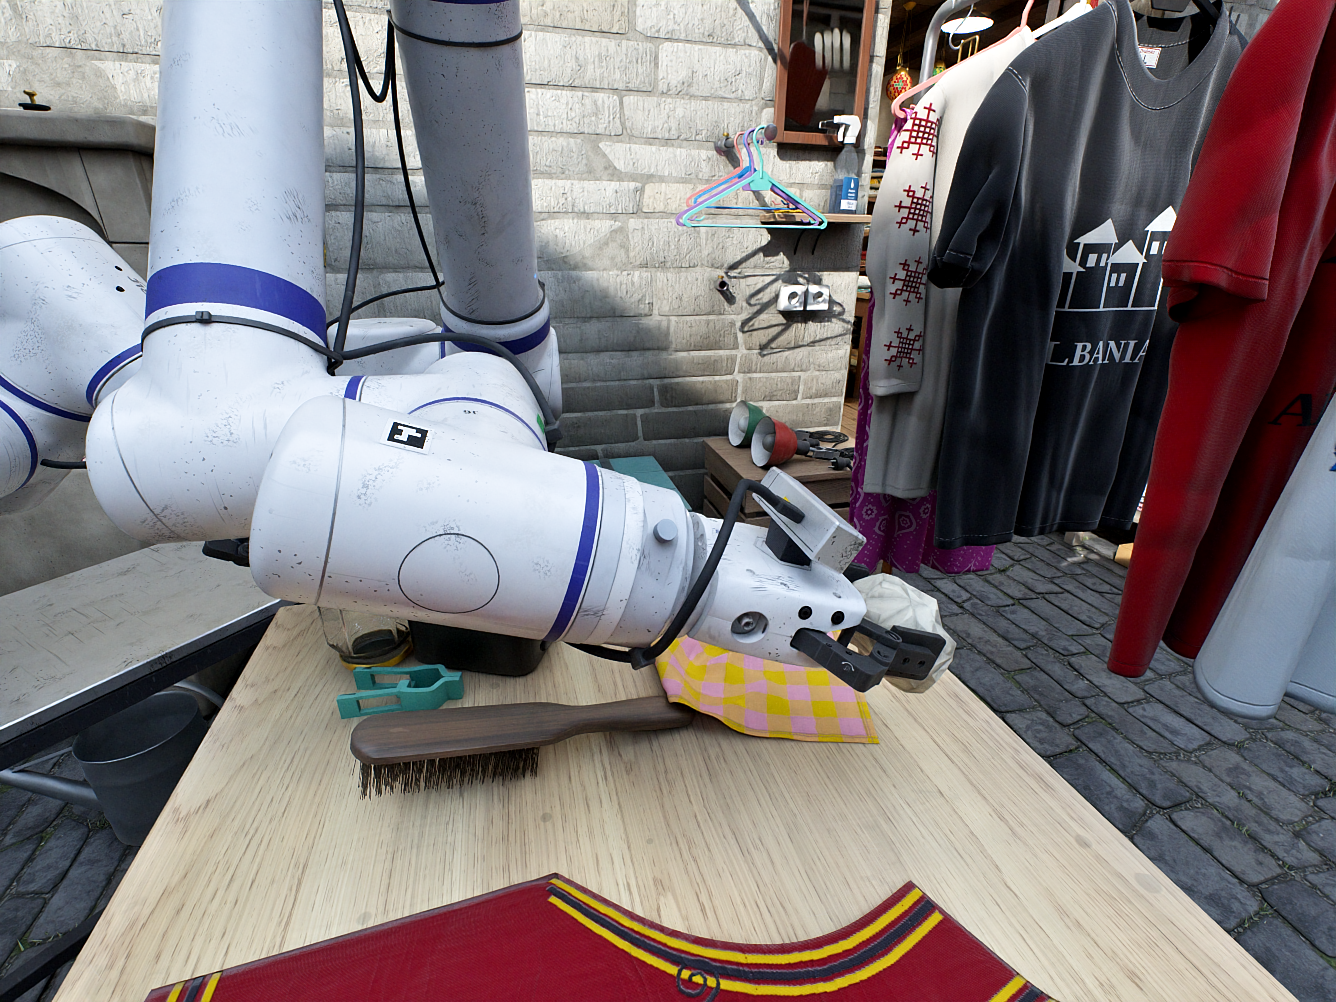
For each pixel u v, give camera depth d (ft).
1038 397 2.811
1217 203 1.537
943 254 2.489
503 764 1.463
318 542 0.824
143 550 2.782
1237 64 1.496
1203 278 1.574
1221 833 4.130
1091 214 2.546
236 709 1.717
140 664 2.048
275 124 1.338
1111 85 2.363
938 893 1.250
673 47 5.071
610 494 1.011
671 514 1.043
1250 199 1.507
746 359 6.316
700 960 1.112
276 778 1.499
